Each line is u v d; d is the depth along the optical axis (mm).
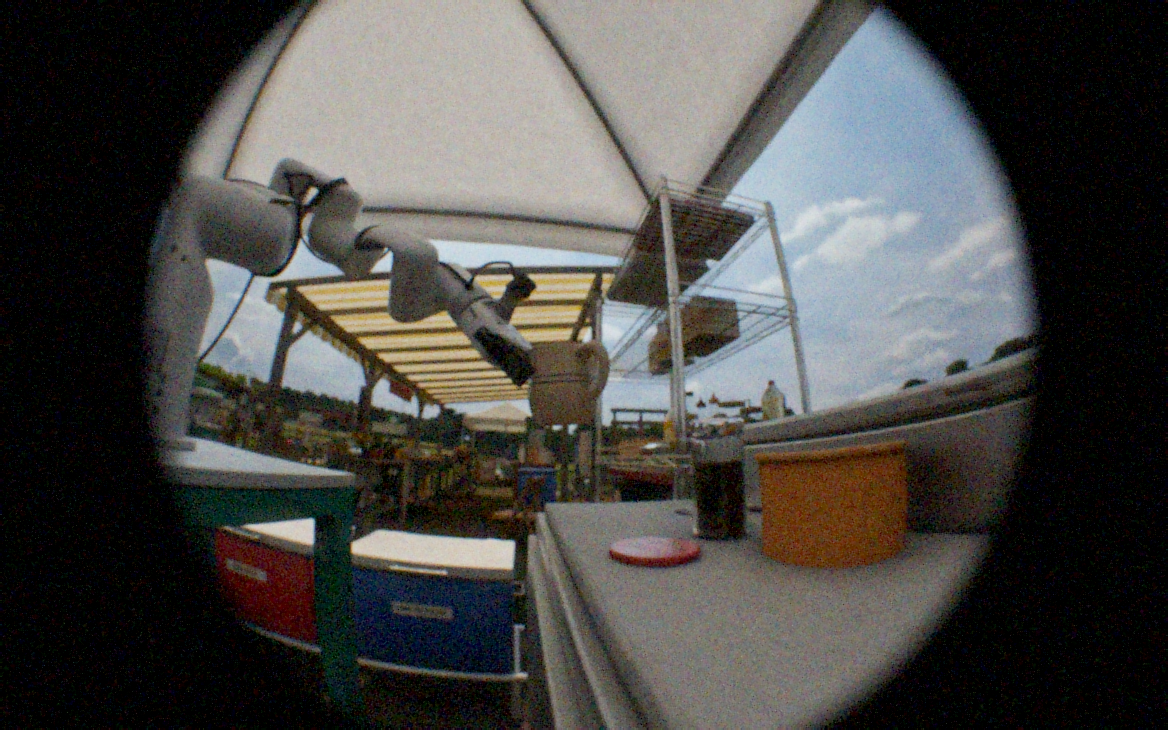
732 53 1033
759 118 1217
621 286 1543
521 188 1815
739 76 1107
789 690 67
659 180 956
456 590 959
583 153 1709
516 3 1174
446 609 932
